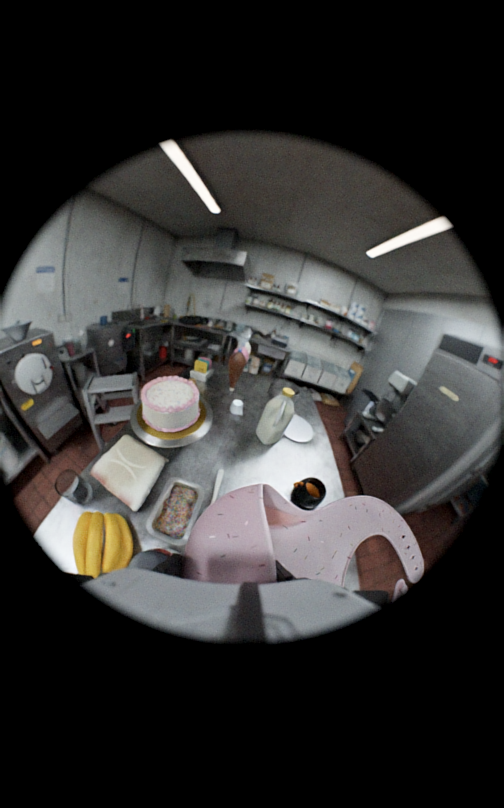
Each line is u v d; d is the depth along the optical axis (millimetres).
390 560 476
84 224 486
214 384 928
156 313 2506
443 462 525
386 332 2032
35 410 487
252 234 1772
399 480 800
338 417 2638
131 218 951
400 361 1660
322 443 687
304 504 380
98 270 1035
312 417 868
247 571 56
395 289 1596
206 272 2366
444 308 797
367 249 1068
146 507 284
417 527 682
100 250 890
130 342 1620
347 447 1947
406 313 1514
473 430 340
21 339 325
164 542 222
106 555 109
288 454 593
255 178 550
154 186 546
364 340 2559
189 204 982
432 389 731
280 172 439
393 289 1643
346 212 668
